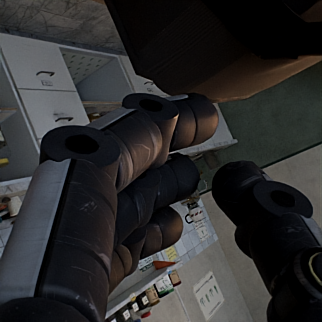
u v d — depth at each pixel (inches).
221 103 169.63
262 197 6.96
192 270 152.11
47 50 94.58
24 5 85.89
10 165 84.90
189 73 10.08
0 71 83.18
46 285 3.27
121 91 121.31
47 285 3.27
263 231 6.63
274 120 160.66
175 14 9.12
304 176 157.91
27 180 76.34
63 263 3.45
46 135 4.98
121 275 7.11
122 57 121.40
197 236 163.71
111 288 6.90
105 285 3.72
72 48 104.36
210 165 150.94
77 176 4.41
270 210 6.72
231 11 8.66
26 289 3.25
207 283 156.74
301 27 8.32
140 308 114.19
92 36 111.53
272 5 8.26
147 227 7.78
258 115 163.27
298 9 8.38
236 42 9.18
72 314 3.19
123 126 5.54
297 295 5.60
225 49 9.37
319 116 153.03
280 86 158.18
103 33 112.49
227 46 9.30
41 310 3.11
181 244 152.27
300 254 5.92
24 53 87.94
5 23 89.26
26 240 3.64
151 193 6.80
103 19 105.13
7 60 83.07
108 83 123.06
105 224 4.18
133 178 5.62
